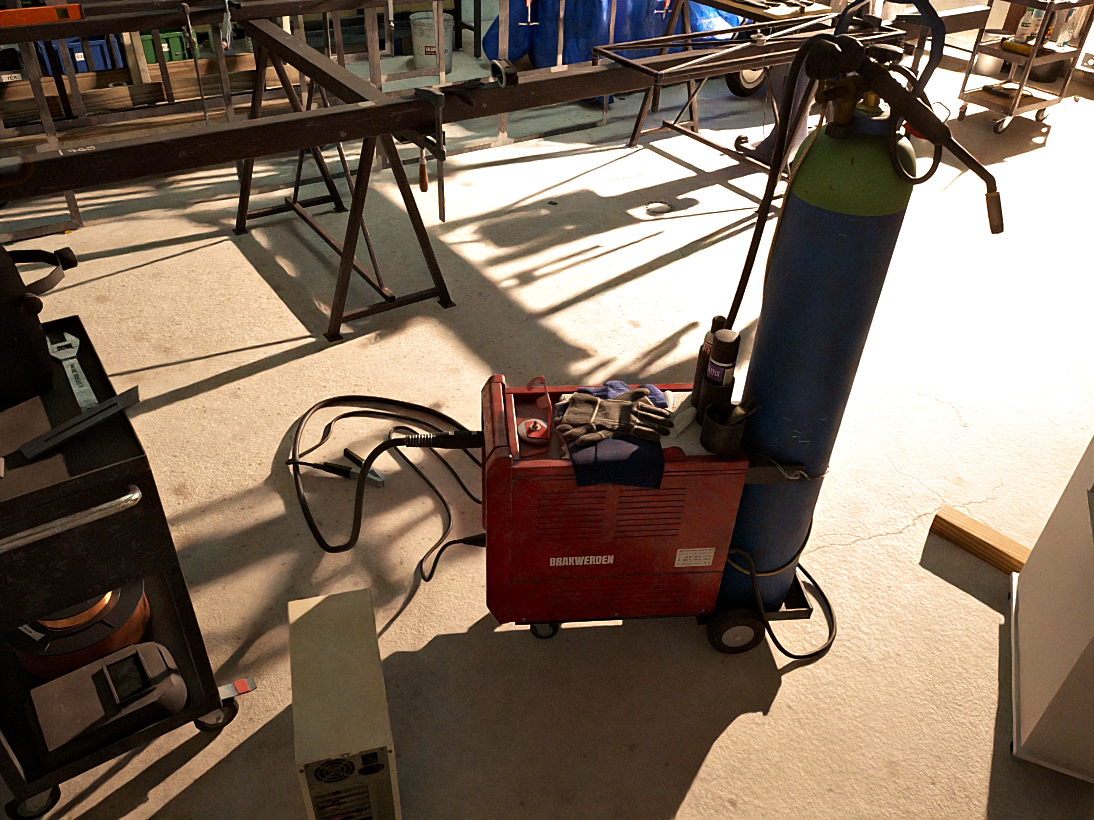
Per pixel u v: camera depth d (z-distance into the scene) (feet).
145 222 13.382
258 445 9.260
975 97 18.586
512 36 19.833
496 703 6.868
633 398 6.618
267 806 6.124
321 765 5.382
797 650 7.408
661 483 6.240
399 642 7.297
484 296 12.008
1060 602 6.532
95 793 6.146
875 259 5.446
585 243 13.455
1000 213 4.705
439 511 8.574
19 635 6.258
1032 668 6.741
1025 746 6.467
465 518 8.512
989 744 6.765
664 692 7.016
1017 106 18.288
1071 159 17.412
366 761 5.417
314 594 7.670
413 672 7.066
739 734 6.741
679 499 6.354
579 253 13.175
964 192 15.779
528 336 11.229
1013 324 12.017
